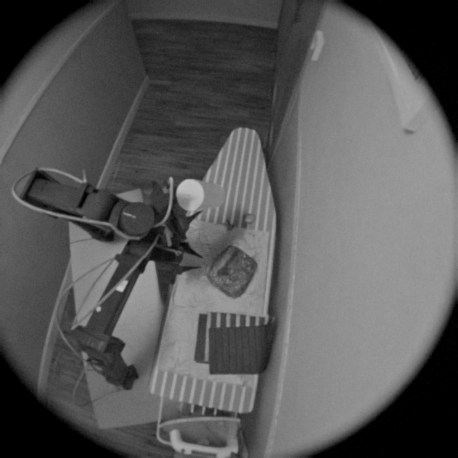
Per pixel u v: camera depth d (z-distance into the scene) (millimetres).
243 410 669
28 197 498
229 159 991
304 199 757
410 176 283
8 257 1056
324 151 636
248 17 2700
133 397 722
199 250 851
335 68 610
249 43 2622
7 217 1022
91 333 437
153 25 2797
